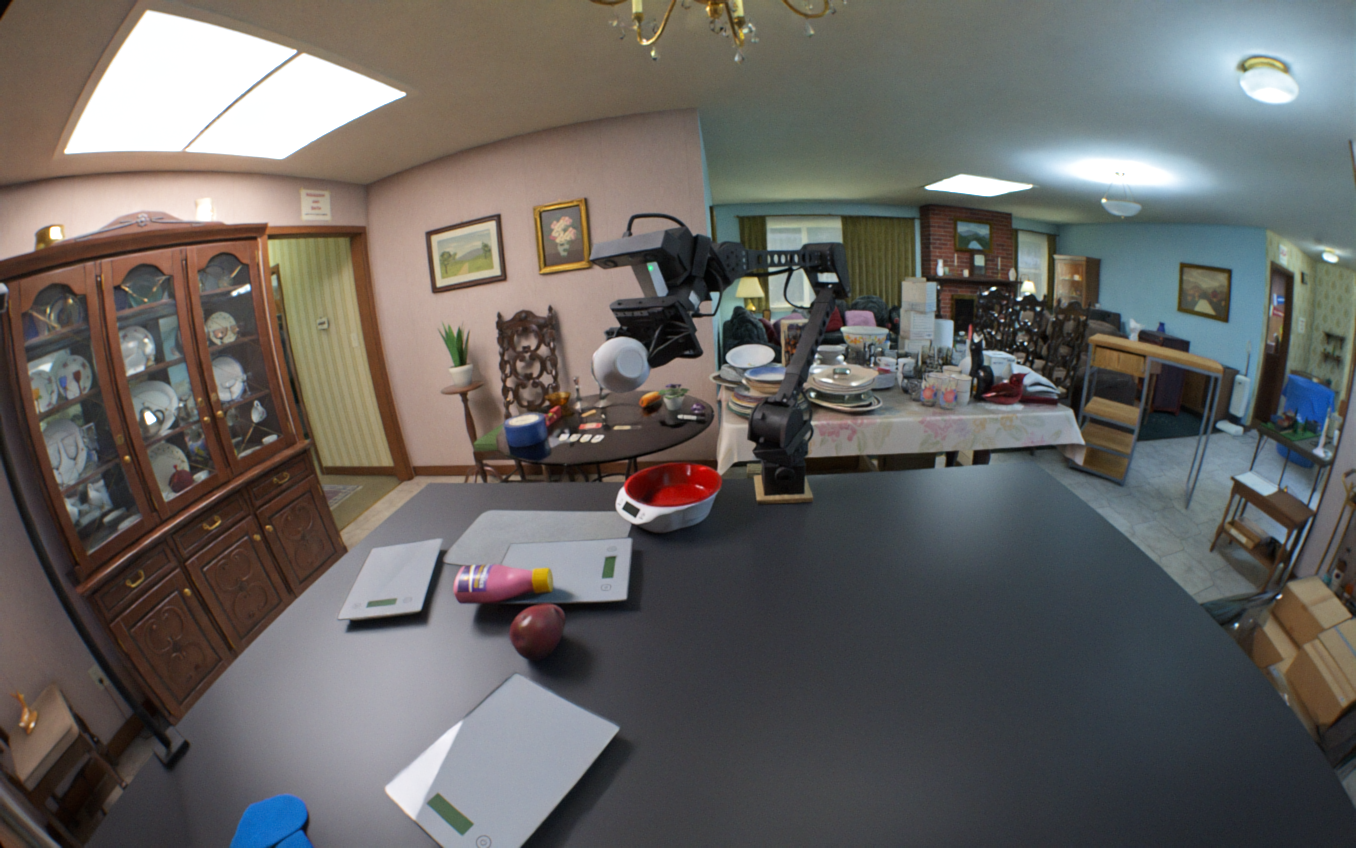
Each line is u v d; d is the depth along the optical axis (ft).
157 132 2.150
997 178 11.757
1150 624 1.307
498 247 8.819
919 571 2.119
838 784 1.124
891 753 1.195
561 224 8.635
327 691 1.414
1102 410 7.750
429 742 1.282
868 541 2.440
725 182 15.598
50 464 1.416
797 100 7.240
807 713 1.428
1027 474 2.927
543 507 3.115
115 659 2.154
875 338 7.896
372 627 1.869
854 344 8.136
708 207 11.175
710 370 9.547
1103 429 8.447
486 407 10.220
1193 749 0.656
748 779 1.192
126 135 1.674
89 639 0.523
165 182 3.099
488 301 9.319
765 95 7.031
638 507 2.688
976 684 1.381
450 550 2.583
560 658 1.770
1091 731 0.984
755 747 1.314
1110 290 16.031
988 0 2.854
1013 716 1.187
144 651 2.306
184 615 3.143
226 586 4.014
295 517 5.657
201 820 0.547
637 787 1.183
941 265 19.420
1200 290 10.015
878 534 2.493
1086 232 16.931
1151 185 7.521
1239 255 7.446
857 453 5.716
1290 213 3.650
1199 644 1.052
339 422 10.751
